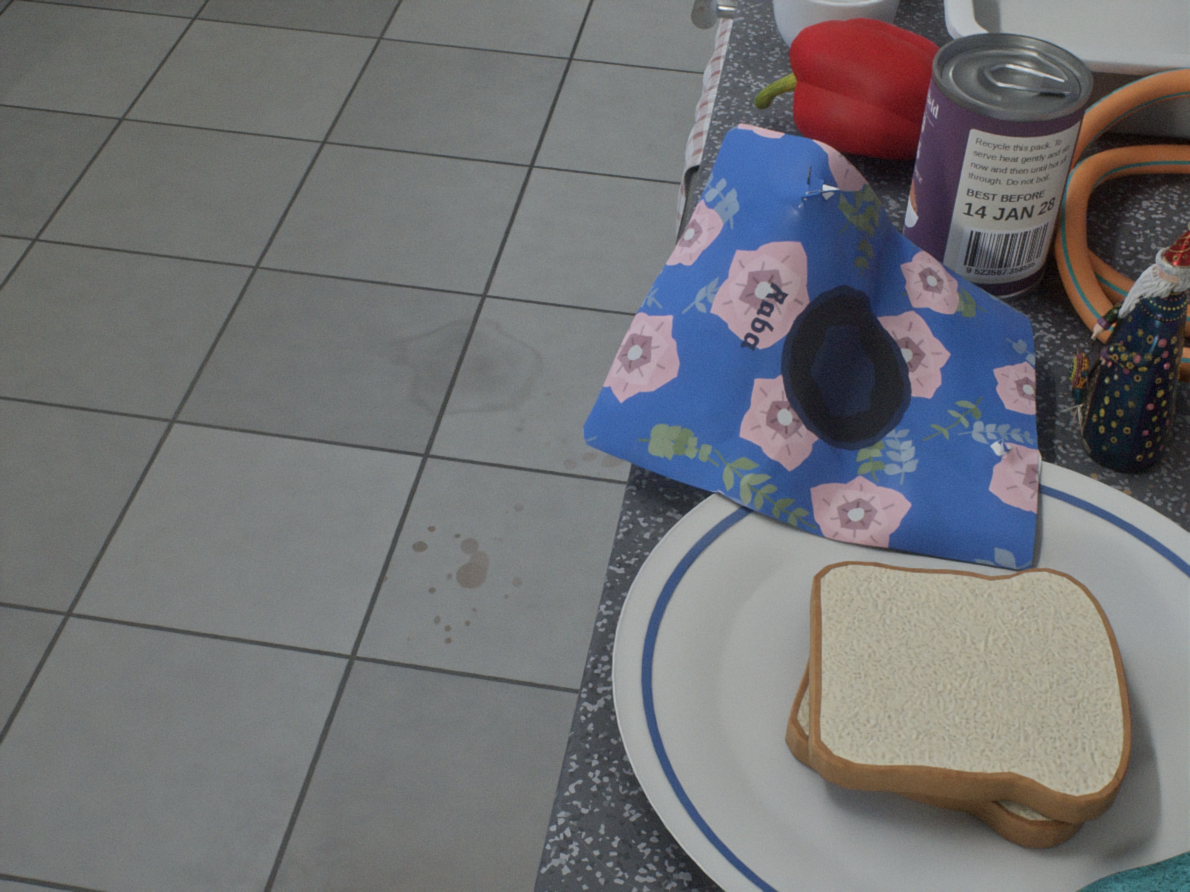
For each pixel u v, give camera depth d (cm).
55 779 169.1
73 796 167.6
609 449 71.5
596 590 189.6
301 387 214.5
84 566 190.7
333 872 161.8
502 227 241.4
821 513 69.1
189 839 164.2
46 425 208.1
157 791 168.3
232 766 170.7
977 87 77.3
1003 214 78.6
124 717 175.0
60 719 174.6
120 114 261.7
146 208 243.0
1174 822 59.0
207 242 237.2
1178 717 62.5
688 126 262.6
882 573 64.1
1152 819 59.1
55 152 253.4
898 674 60.4
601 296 229.9
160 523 196.0
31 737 172.9
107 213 241.9
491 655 182.3
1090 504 69.2
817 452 69.9
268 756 171.7
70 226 239.4
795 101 89.1
